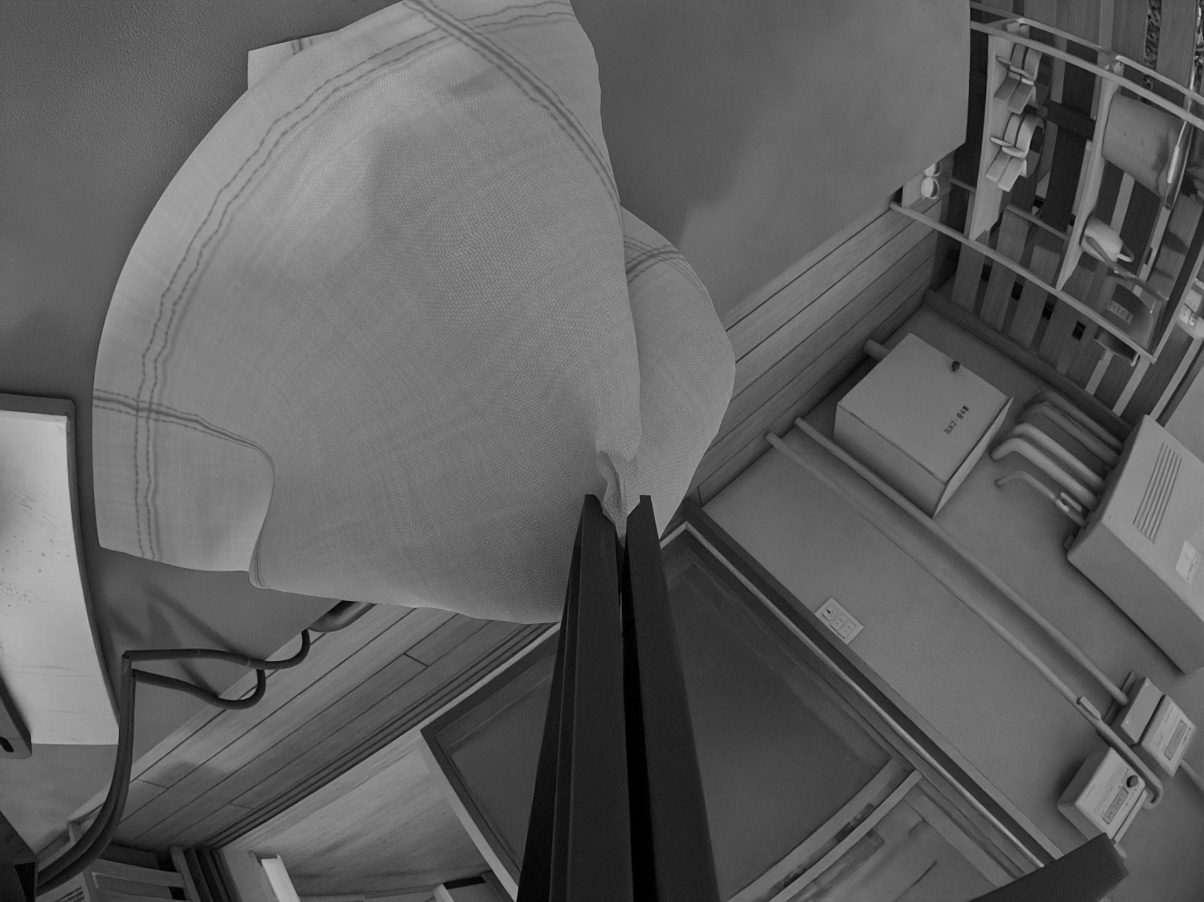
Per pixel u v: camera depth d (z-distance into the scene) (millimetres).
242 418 147
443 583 111
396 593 118
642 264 139
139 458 138
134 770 859
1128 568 980
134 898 764
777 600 1388
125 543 141
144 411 133
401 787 1679
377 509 117
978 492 1446
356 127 92
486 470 106
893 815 1028
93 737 157
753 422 1575
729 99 200
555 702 84
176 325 121
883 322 1777
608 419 91
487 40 100
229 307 119
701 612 1556
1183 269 778
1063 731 957
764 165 233
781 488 1650
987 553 1331
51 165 79
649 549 78
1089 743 900
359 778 1468
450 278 93
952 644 1223
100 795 811
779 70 203
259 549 143
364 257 97
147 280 111
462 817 1351
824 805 1105
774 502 1629
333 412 126
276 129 93
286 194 97
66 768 162
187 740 931
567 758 55
